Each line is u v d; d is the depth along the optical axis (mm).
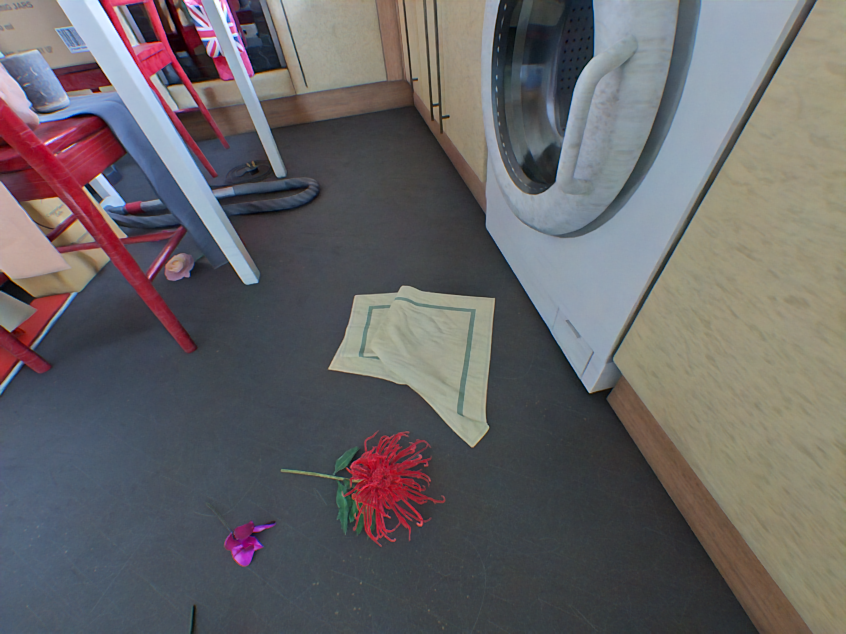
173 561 514
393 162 1449
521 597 451
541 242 647
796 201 240
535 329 760
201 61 1596
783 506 296
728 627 415
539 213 532
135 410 704
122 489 595
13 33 1049
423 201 1198
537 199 540
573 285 574
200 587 489
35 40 1072
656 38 297
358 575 482
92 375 779
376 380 704
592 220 468
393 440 557
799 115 229
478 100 808
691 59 302
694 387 363
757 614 404
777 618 379
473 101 843
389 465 530
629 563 465
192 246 1125
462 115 954
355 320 826
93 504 581
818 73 215
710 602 432
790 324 261
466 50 815
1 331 721
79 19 533
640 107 328
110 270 1069
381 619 448
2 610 490
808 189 232
